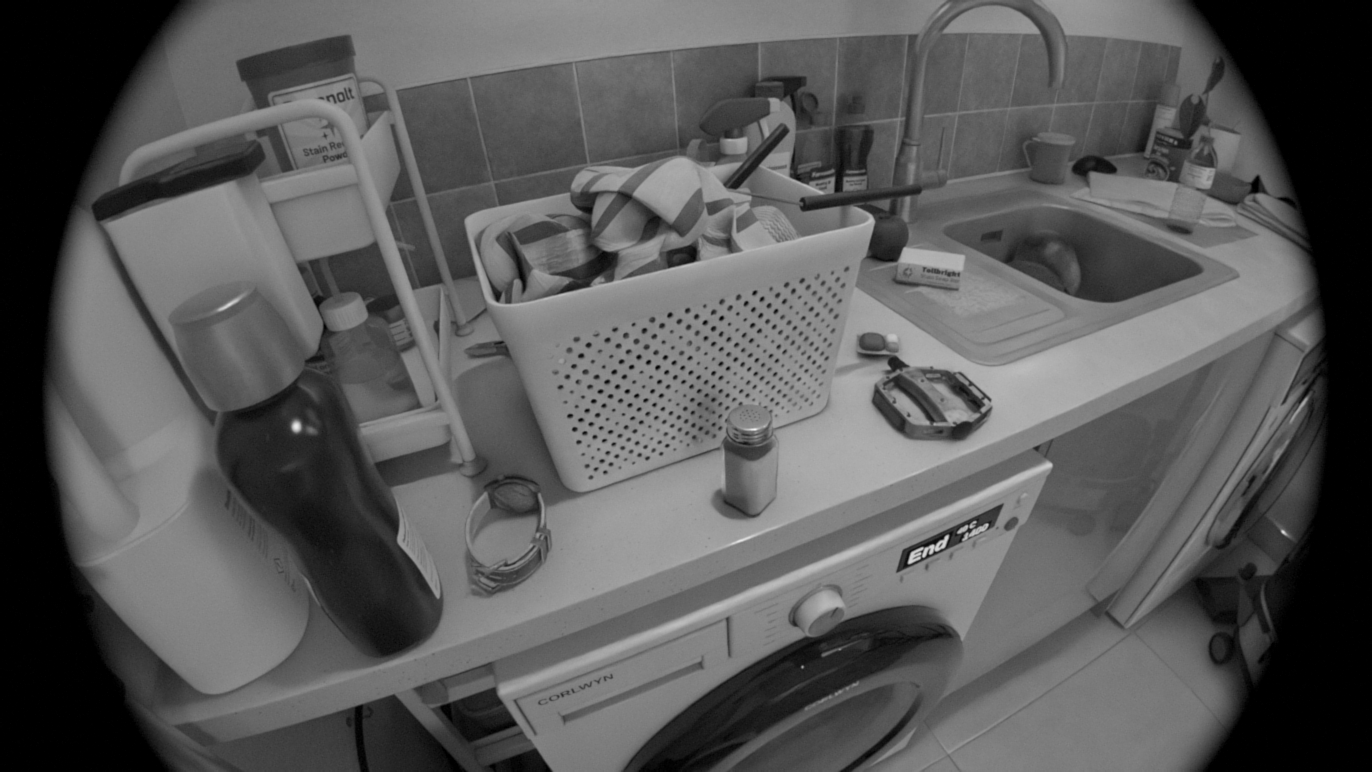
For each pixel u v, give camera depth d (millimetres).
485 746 837
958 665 720
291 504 279
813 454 514
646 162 896
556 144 829
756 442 415
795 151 983
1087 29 1071
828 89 940
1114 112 1224
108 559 261
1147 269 892
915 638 603
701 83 858
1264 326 680
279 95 445
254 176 321
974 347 636
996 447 518
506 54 743
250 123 316
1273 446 888
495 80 749
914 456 503
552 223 460
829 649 565
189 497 298
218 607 318
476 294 832
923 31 779
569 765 550
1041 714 1104
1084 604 1106
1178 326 651
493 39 726
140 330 298
